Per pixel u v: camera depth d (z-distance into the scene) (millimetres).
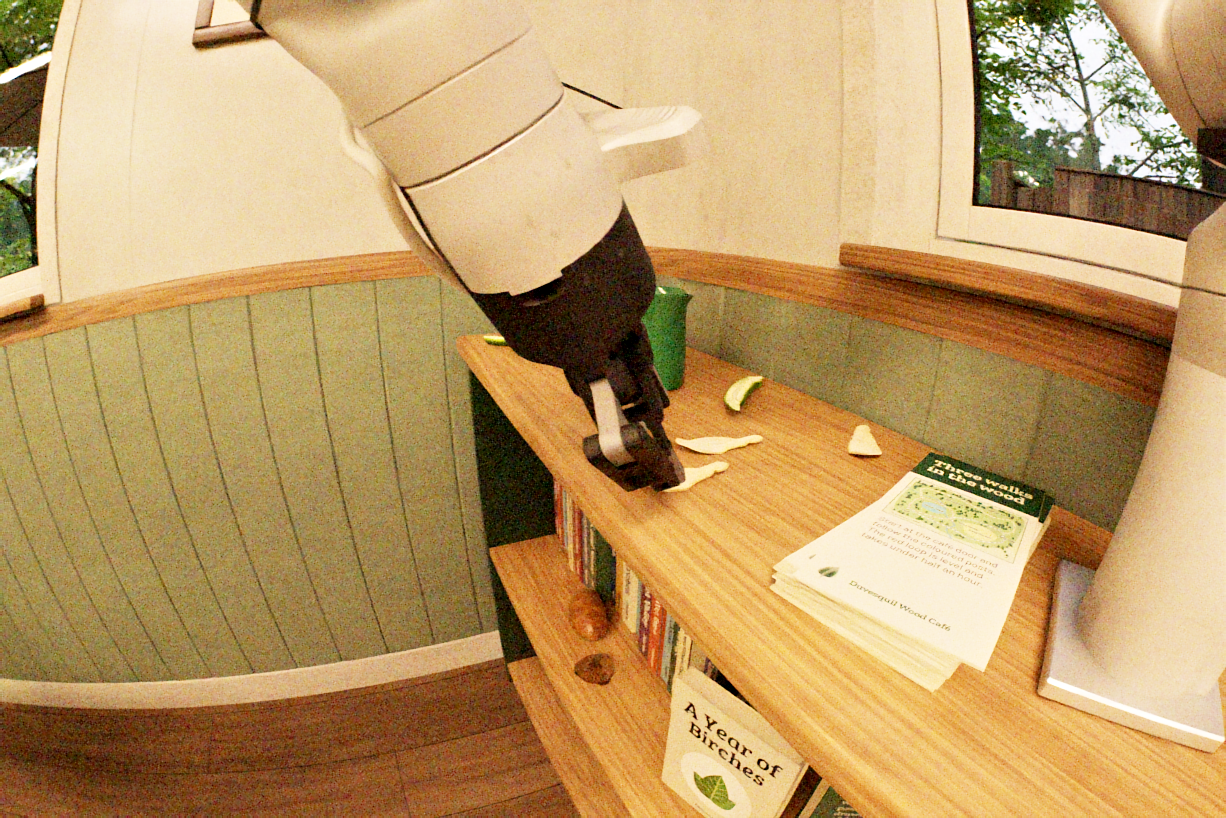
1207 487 106
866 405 498
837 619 212
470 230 158
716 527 303
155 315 591
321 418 788
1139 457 248
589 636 683
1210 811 53
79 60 353
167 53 454
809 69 478
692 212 729
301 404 764
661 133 181
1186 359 122
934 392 421
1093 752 115
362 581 908
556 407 497
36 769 352
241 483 742
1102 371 272
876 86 404
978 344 372
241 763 682
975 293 372
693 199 721
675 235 779
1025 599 216
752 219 617
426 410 876
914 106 422
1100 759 110
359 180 704
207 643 766
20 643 487
